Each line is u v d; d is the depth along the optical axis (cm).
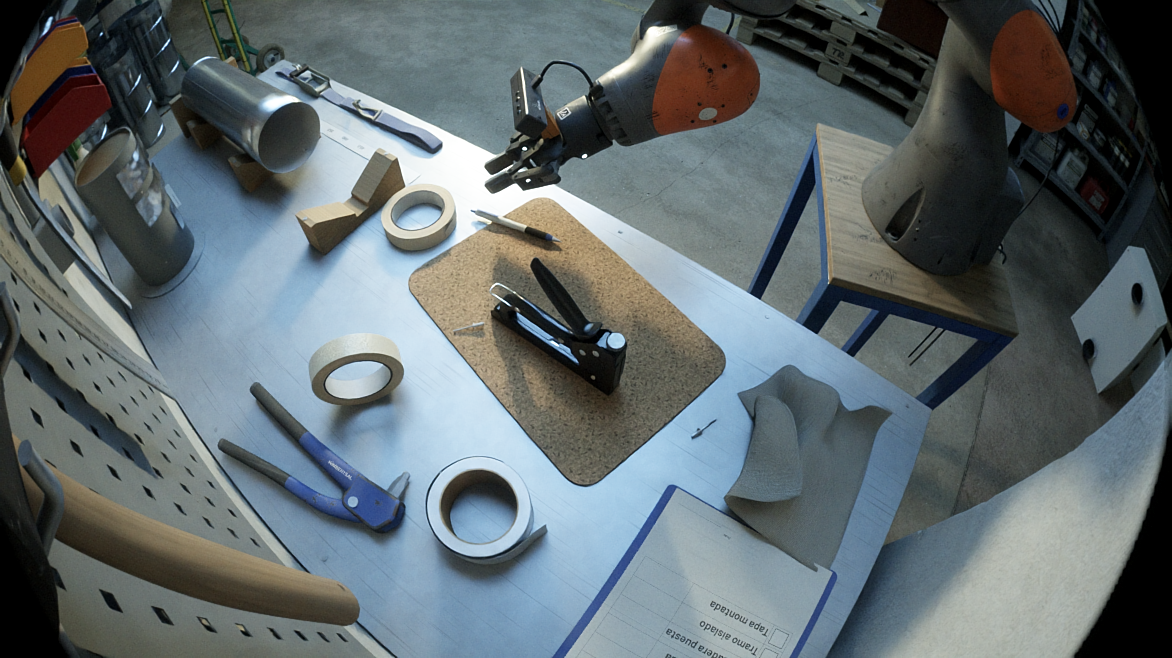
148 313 67.5
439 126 229.1
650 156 218.6
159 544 11.9
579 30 280.4
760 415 57.1
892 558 55.4
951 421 153.5
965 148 56.8
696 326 67.4
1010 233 206.4
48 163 42.2
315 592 22.3
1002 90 44.6
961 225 63.6
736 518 54.5
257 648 20.7
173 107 84.5
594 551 52.7
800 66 270.7
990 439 148.6
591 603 49.3
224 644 18.0
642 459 58.4
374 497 52.6
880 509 54.1
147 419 36.2
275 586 18.5
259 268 72.3
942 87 57.5
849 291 70.2
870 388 63.0
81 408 22.8
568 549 52.8
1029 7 33.4
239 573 16.1
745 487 52.7
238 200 80.5
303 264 72.6
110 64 86.9
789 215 105.3
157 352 63.8
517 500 50.8
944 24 192.5
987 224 65.1
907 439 58.9
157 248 65.4
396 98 242.8
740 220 200.1
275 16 317.5
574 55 263.7
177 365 62.8
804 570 50.4
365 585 49.5
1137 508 13.8
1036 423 150.4
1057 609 19.0
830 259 71.2
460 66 257.9
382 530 51.7
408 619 47.9
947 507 136.7
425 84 249.0
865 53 239.1
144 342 64.6
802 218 202.1
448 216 74.1
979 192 58.9
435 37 277.6
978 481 140.5
